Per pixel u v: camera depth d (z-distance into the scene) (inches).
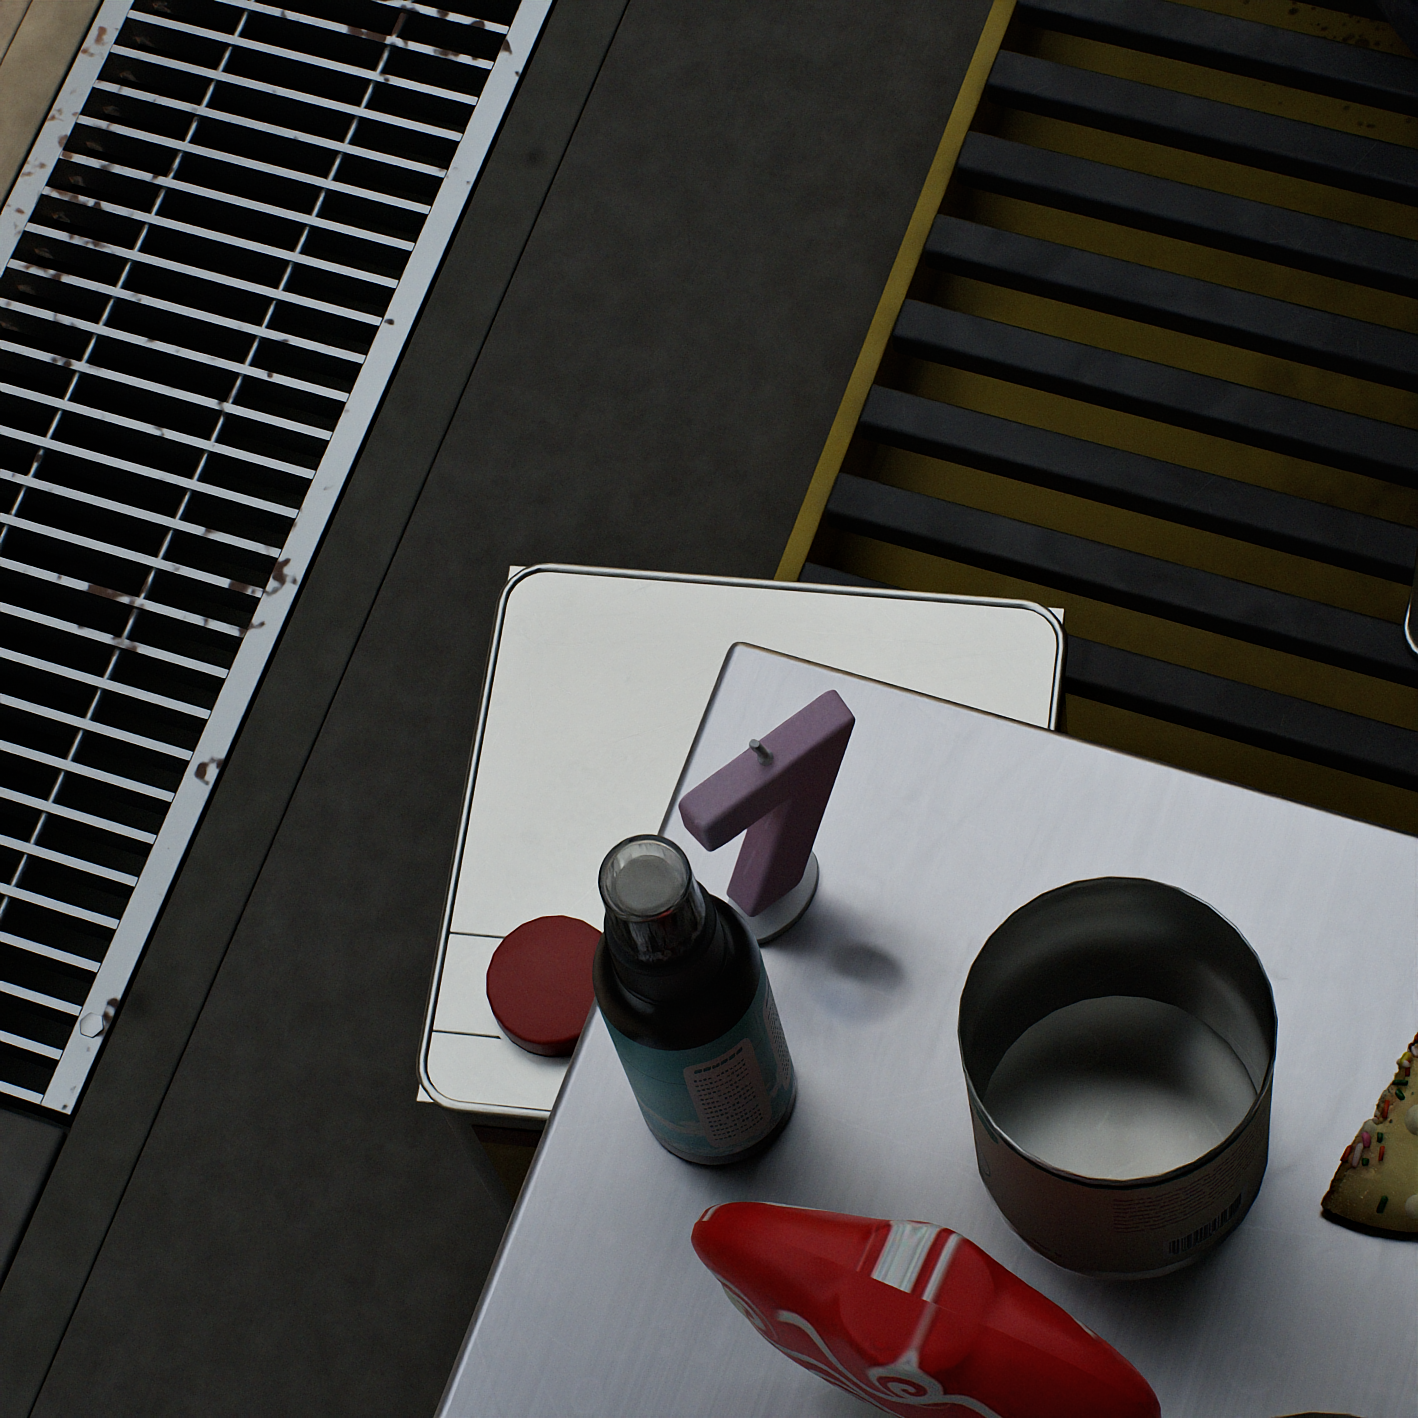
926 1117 36.69
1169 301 74.67
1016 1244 36.07
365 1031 74.08
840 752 35.55
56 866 76.72
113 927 75.65
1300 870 37.29
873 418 74.36
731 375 79.20
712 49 82.62
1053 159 76.32
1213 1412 35.19
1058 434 73.75
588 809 60.50
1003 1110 36.55
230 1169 73.22
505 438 79.20
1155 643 74.93
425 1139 73.01
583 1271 36.46
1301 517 72.39
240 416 80.26
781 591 61.70
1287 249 74.90
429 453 79.29
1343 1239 35.72
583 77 82.73
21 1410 71.73
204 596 79.51
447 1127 73.06
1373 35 80.15
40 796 88.35
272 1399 71.23
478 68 83.27
